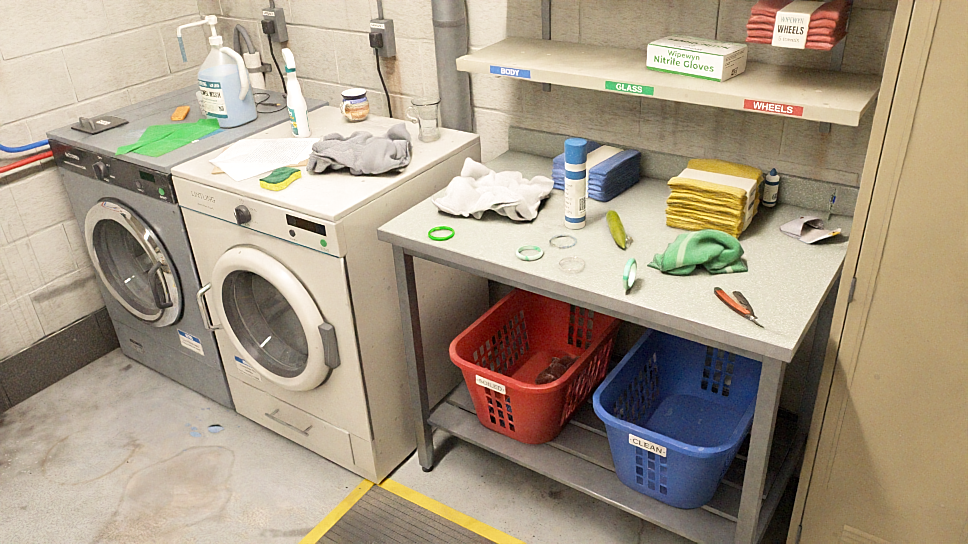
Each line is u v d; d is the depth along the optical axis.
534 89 2.435
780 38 1.705
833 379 1.764
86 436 2.791
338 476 2.553
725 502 2.093
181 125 2.702
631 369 2.244
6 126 2.695
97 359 3.208
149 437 2.769
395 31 2.652
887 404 1.715
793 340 1.566
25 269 2.869
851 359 1.717
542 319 2.694
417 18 2.574
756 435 1.720
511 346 2.590
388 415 2.437
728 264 1.813
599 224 2.059
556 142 2.445
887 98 1.446
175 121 2.749
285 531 2.362
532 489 2.460
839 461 1.850
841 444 1.826
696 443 2.290
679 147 2.239
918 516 1.794
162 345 2.945
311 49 2.923
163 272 2.590
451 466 2.566
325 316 2.230
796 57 1.949
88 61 2.872
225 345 2.653
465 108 2.533
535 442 2.316
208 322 2.465
